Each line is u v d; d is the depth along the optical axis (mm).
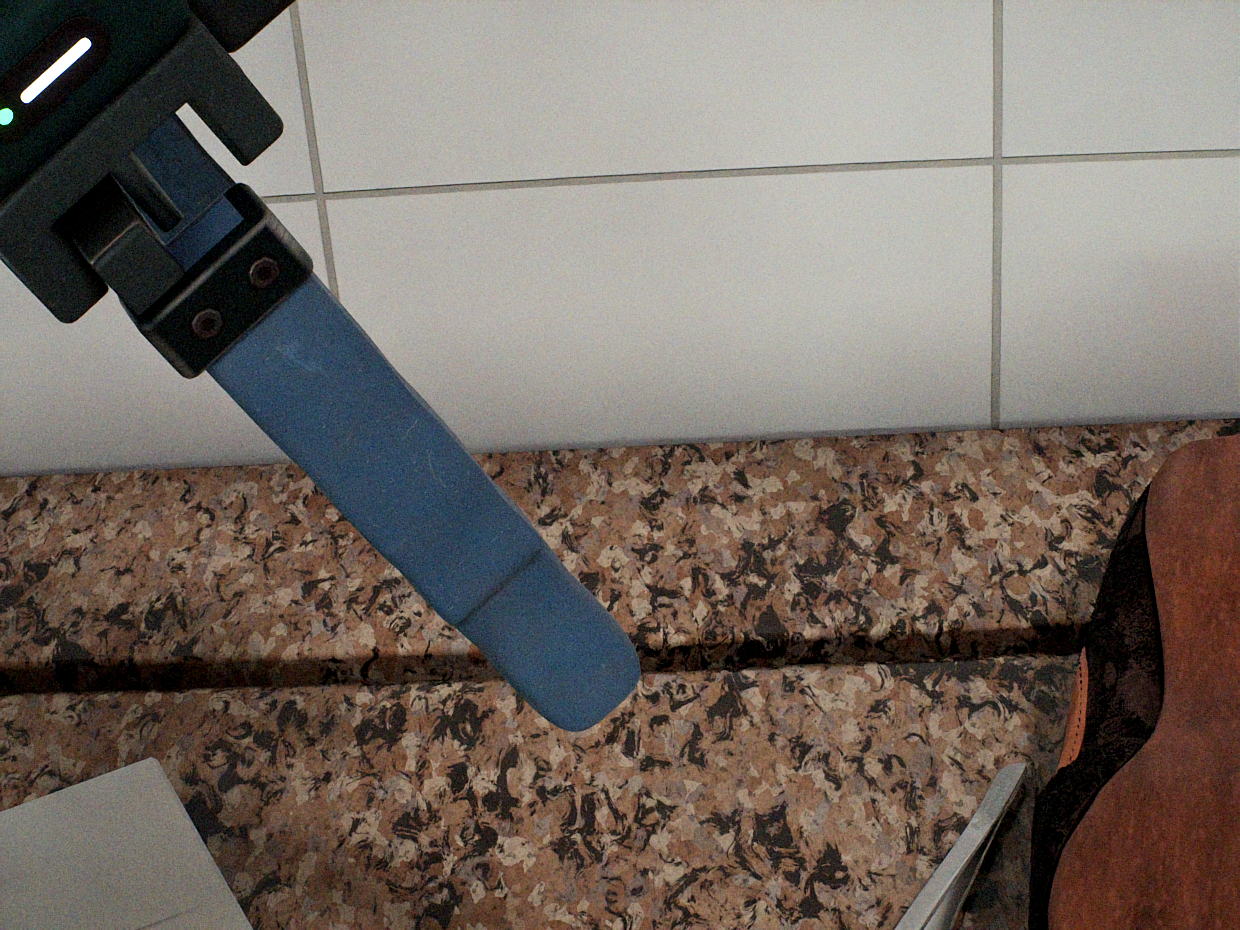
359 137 697
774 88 687
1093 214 709
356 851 605
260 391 308
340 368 312
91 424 753
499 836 607
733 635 670
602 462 744
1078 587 677
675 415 749
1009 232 712
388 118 693
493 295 726
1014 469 727
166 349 297
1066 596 674
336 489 322
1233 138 694
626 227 713
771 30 677
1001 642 669
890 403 746
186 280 296
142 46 287
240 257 296
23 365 741
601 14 675
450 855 602
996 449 737
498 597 347
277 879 598
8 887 577
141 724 652
